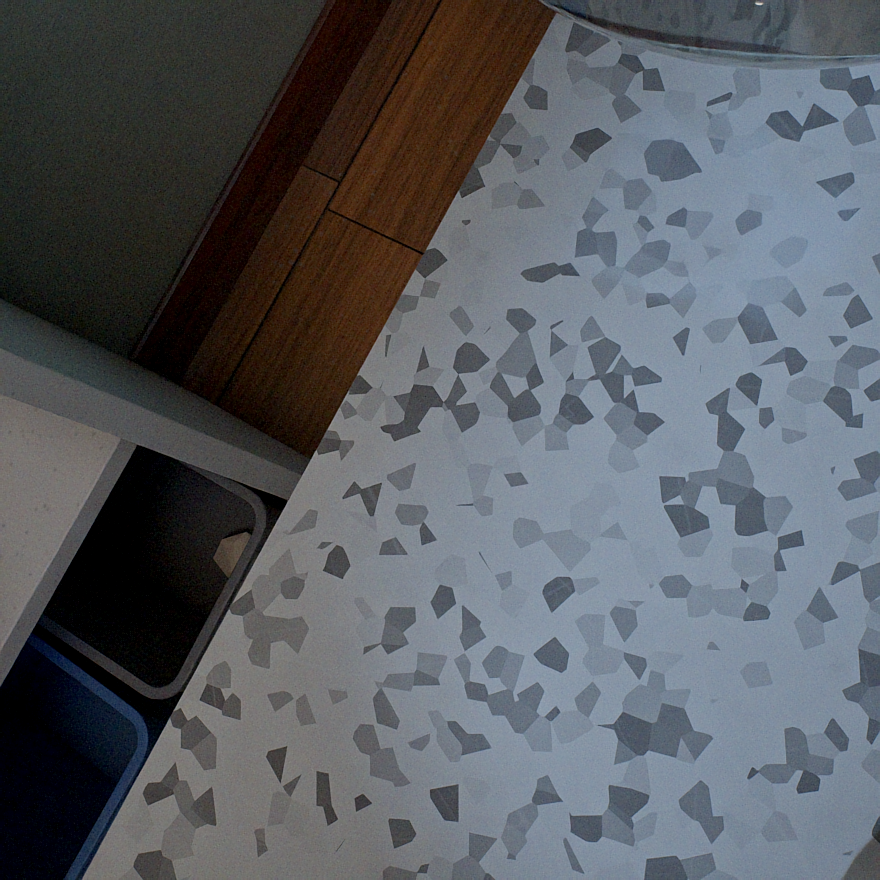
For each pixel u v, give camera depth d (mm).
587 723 179
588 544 185
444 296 202
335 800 188
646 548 182
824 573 174
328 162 1252
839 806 167
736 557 178
